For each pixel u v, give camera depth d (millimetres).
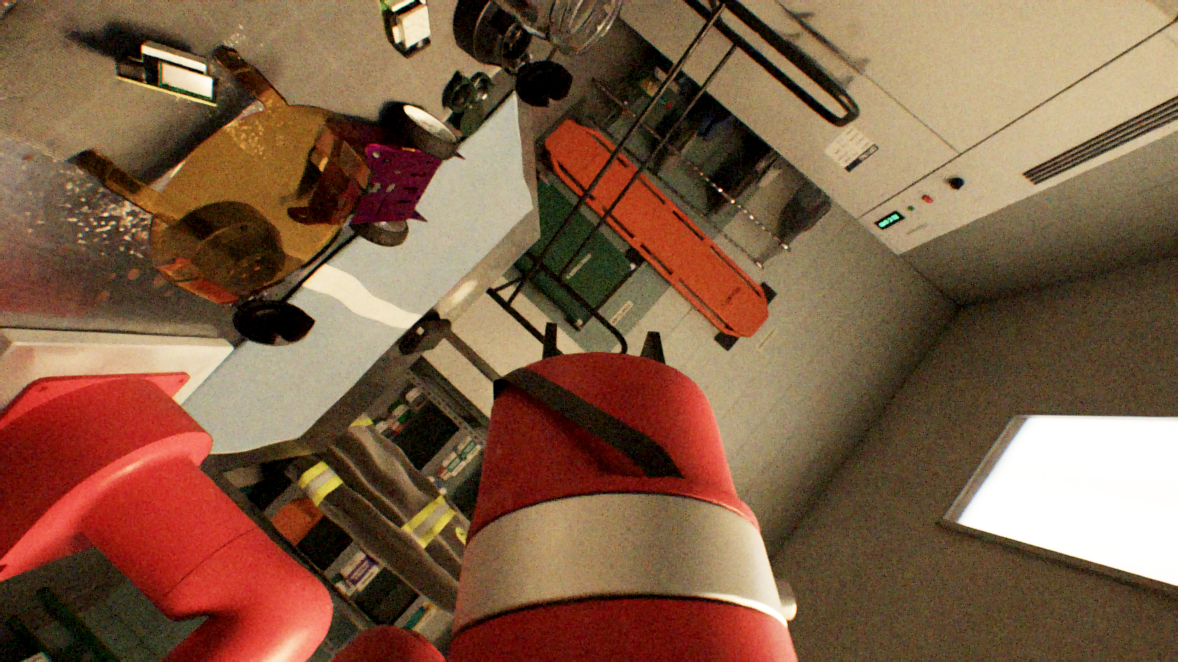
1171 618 1264
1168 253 2140
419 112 471
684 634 81
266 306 420
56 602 2190
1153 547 1402
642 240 2986
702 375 3028
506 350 2577
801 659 2141
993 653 1541
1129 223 2157
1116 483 1615
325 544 2696
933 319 3218
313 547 2689
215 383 540
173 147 318
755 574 98
